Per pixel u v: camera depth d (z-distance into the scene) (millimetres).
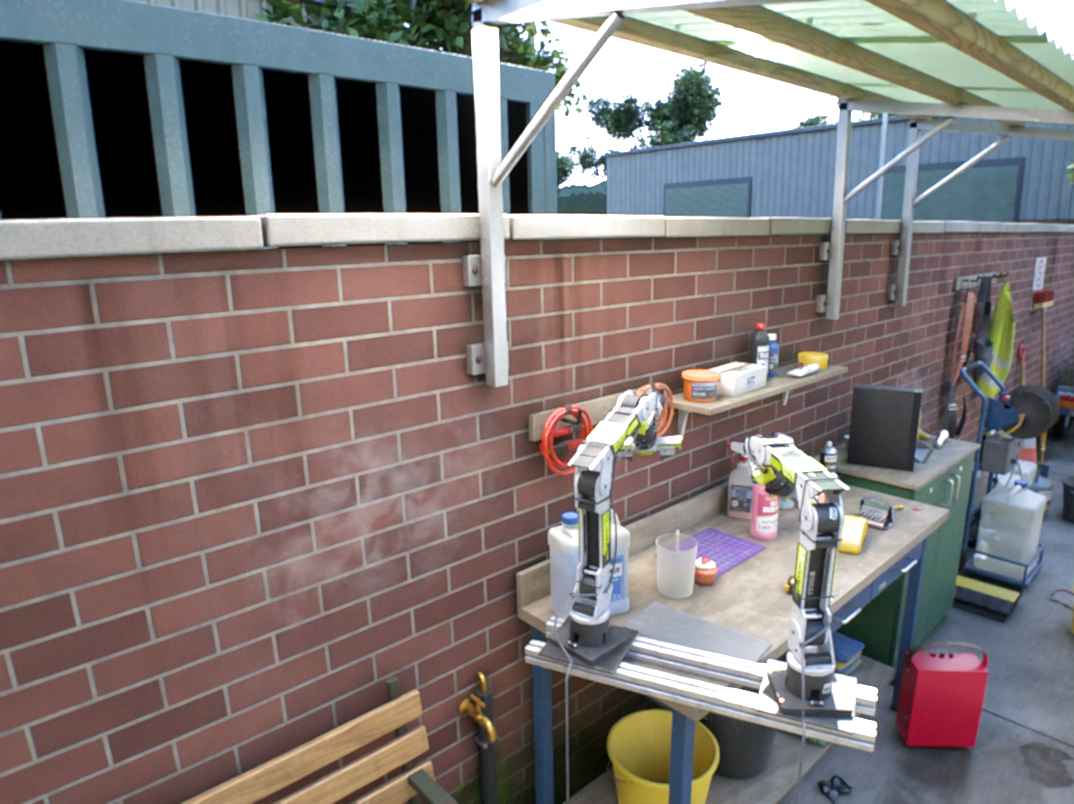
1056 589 3528
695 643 1698
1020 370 5120
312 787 1455
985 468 3582
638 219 1957
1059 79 1790
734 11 1371
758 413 2625
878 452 2801
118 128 2093
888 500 2569
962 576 3529
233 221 1234
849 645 2684
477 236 1597
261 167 2371
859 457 2843
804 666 1371
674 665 1599
